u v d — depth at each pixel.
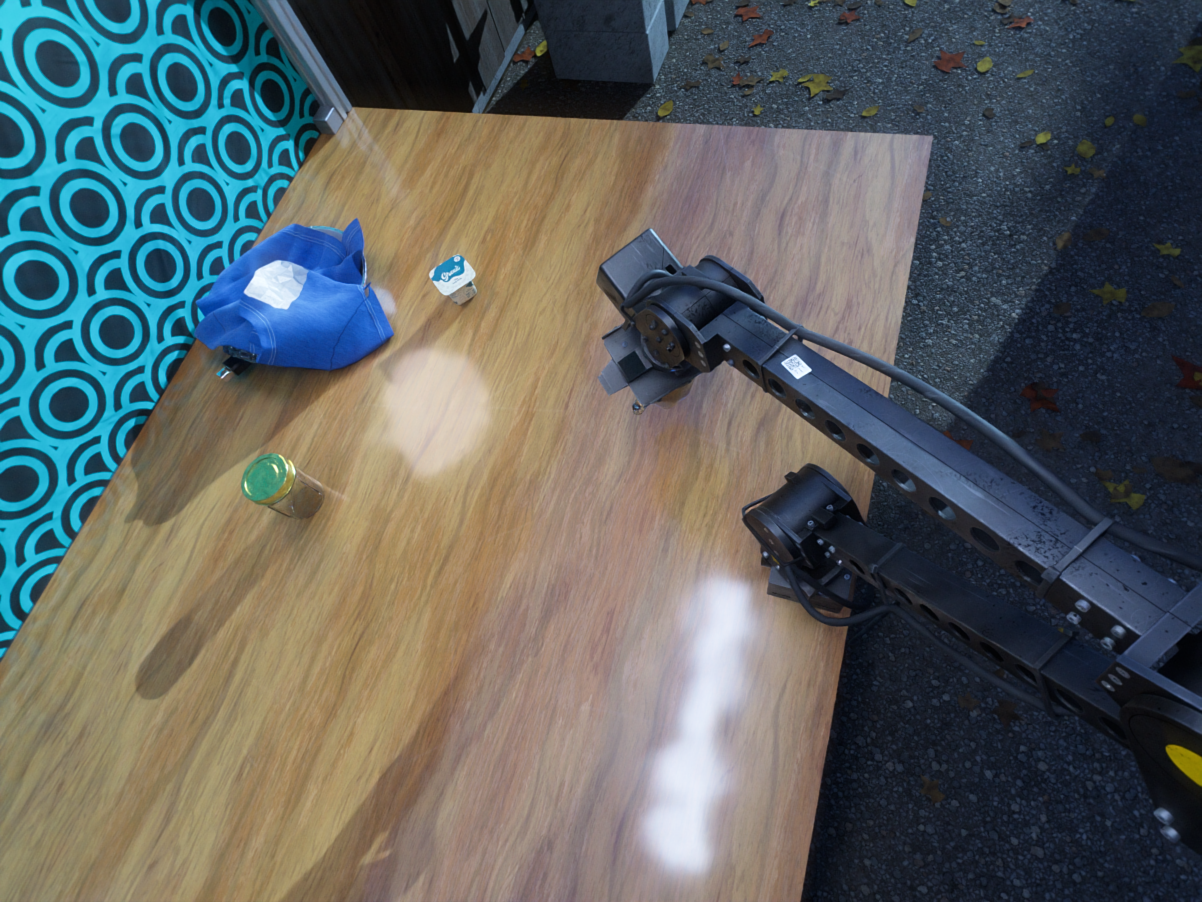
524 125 1.225
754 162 1.069
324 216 1.240
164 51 1.024
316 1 1.680
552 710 0.784
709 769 0.723
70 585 1.012
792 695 0.736
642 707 0.764
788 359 0.453
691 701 0.756
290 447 1.031
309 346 1.027
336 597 0.907
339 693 0.849
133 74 0.989
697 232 1.034
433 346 1.054
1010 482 0.357
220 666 0.901
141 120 1.013
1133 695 0.303
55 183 0.922
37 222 0.911
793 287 0.955
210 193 1.145
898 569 0.530
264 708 0.863
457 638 0.846
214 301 1.089
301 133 1.302
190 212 1.118
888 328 0.896
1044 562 0.330
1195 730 0.264
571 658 0.805
